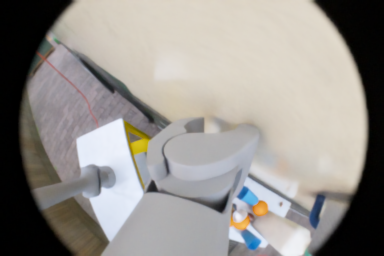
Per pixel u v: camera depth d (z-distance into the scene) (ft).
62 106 3.268
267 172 0.887
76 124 3.215
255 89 0.293
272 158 0.591
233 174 0.218
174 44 0.311
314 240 0.241
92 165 0.955
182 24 0.226
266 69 0.216
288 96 0.229
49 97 3.251
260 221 1.194
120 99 3.655
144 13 0.228
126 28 0.321
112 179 1.199
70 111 3.283
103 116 3.434
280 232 0.800
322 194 0.471
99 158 1.280
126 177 1.277
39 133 2.701
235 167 0.237
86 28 0.429
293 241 0.601
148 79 0.695
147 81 0.737
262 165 0.812
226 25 0.179
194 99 0.585
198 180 0.207
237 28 0.172
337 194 0.325
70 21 0.405
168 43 0.318
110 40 0.460
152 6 0.197
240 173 0.290
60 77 3.585
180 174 0.207
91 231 1.968
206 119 0.723
